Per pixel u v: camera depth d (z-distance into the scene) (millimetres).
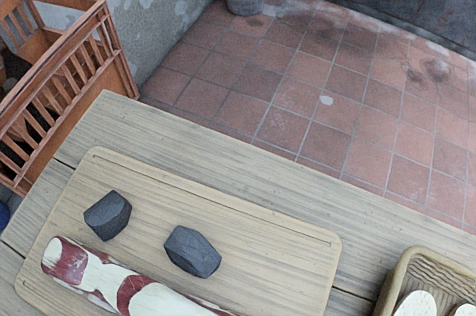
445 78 1571
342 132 1376
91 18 565
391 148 1345
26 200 420
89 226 357
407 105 1464
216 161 458
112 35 659
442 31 1615
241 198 433
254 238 386
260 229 391
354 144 1349
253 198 433
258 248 380
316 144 1344
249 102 1437
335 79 1521
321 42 1644
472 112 1467
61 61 544
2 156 492
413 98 1488
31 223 404
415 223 419
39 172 605
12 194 735
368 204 432
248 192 437
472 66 1638
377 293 374
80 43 568
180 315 307
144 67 1421
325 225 417
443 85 1544
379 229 415
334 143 1349
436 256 326
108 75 713
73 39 557
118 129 479
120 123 485
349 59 1592
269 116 1404
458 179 1280
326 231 391
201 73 1513
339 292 376
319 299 352
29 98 503
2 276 366
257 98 1449
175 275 362
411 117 1431
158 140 472
